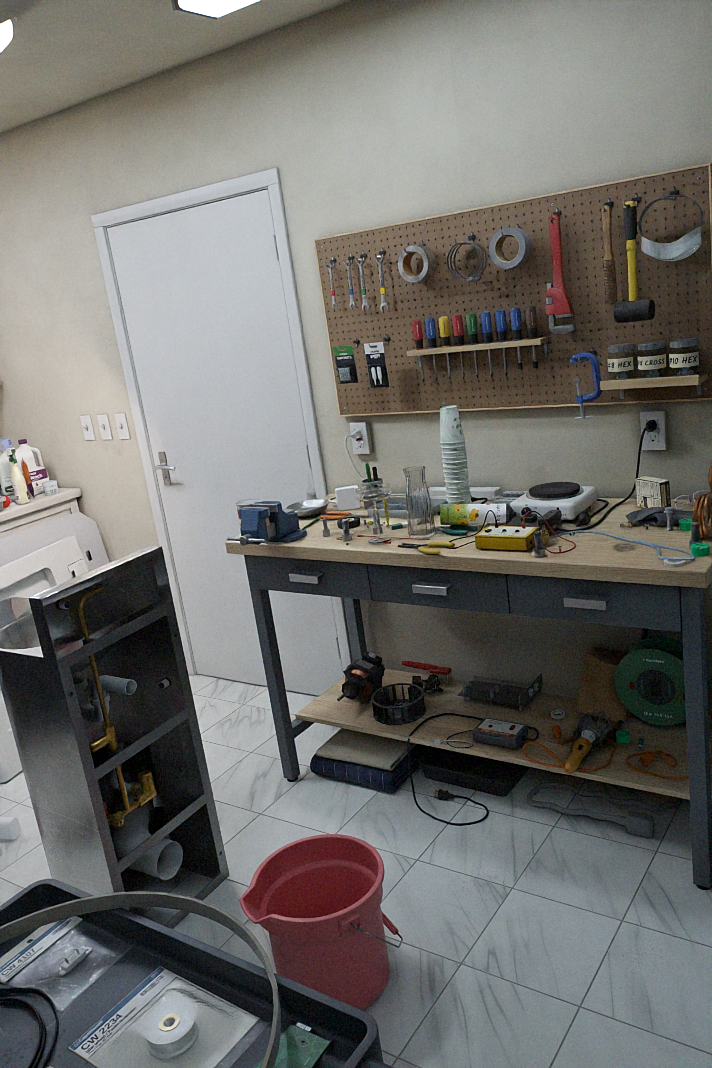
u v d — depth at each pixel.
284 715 3.020
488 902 2.359
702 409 2.490
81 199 3.624
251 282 3.259
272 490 3.508
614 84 2.370
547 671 3.034
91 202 3.597
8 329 4.147
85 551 4.105
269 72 2.953
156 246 3.471
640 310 2.382
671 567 2.046
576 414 2.703
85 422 4.022
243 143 3.095
